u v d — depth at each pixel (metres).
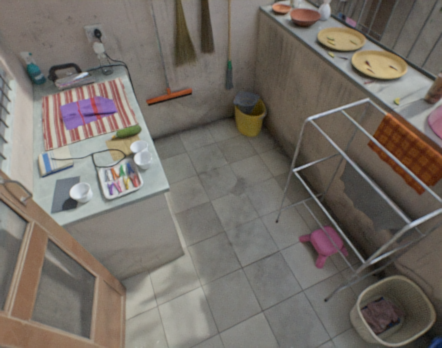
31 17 1.579
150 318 1.651
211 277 1.798
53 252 1.010
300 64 1.868
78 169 1.331
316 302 1.696
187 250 1.915
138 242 1.521
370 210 1.564
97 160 1.366
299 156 2.286
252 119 2.419
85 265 1.230
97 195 1.235
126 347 1.560
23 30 1.607
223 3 1.960
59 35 1.697
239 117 2.501
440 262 1.352
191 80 2.313
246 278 1.792
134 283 1.780
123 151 1.401
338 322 1.626
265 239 1.960
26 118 1.489
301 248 1.915
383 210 1.474
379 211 1.502
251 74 2.526
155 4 1.788
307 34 1.780
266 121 2.648
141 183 1.249
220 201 2.164
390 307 1.610
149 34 1.908
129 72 2.046
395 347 1.545
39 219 0.938
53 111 1.599
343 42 1.697
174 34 1.978
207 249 1.918
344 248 1.821
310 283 1.767
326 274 1.802
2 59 1.449
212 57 2.236
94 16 1.699
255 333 1.596
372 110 1.434
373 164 1.551
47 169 1.301
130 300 1.716
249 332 1.599
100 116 1.565
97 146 1.427
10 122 1.291
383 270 1.770
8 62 1.516
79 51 1.807
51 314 0.934
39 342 0.831
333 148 1.836
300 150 2.239
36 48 1.698
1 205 0.786
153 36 1.929
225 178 2.306
